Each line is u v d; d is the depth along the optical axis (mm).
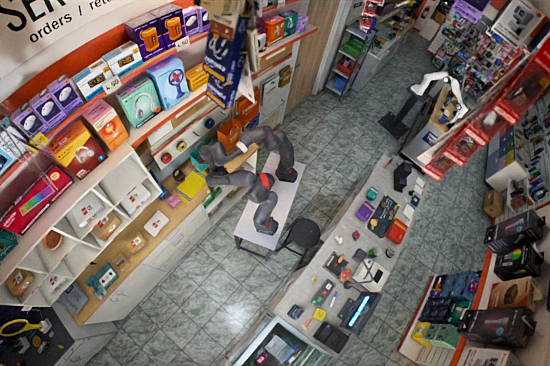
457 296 2084
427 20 5840
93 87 815
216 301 2370
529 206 2581
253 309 2384
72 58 754
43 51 623
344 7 2543
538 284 411
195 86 1336
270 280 2555
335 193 3167
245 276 2540
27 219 806
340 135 3651
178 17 940
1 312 931
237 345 1986
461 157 508
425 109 3925
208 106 1872
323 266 1804
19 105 651
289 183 2293
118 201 1246
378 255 1799
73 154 878
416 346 2242
